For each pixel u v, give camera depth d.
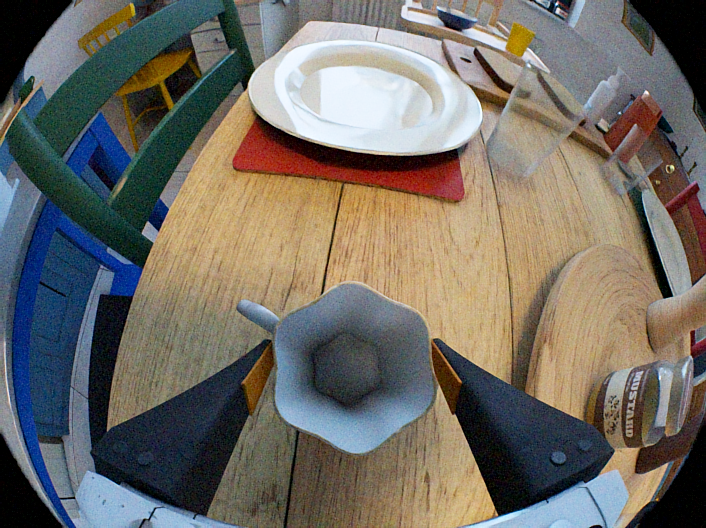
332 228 0.199
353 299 0.117
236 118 0.245
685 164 0.570
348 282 0.110
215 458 0.054
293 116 0.213
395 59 0.289
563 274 0.167
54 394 0.535
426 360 0.101
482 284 0.191
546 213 0.231
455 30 0.495
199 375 0.148
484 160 0.250
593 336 0.143
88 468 0.527
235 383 0.077
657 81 0.469
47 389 0.500
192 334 0.158
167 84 1.352
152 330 0.155
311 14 1.029
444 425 0.149
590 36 0.638
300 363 0.113
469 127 0.228
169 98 0.945
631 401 0.082
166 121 0.244
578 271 0.164
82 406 0.652
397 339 0.122
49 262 0.574
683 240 0.579
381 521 0.121
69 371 0.679
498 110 0.303
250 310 0.104
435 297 0.184
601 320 0.149
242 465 0.129
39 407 0.411
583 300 0.154
